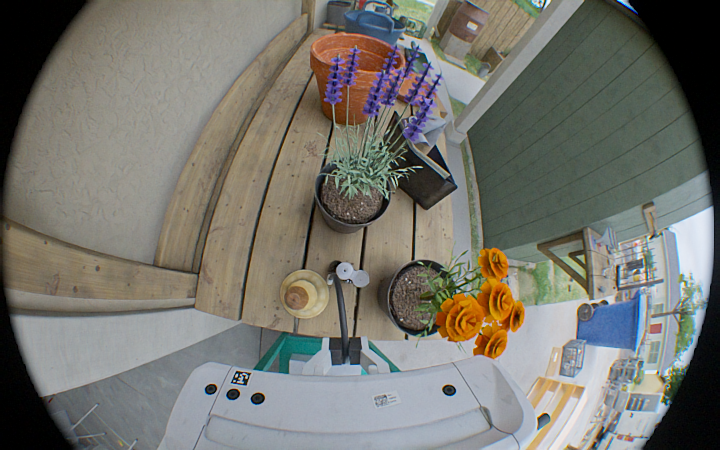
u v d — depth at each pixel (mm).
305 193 367
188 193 257
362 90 305
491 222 1368
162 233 216
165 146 226
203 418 55
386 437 63
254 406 72
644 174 239
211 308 284
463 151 1677
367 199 289
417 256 377
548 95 749
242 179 352
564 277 1622
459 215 1460
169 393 729
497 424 55
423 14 3039
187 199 257
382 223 380
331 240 354
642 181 256
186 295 257
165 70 154
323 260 343
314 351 853
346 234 362
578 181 645
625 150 324
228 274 306
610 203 453
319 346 864
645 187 243
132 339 156
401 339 331
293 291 180
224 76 312
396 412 75
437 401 78
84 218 94
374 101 108
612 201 441
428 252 384
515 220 1126
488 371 90
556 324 1428
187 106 244
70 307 62
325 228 358
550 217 841
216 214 326
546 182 873
